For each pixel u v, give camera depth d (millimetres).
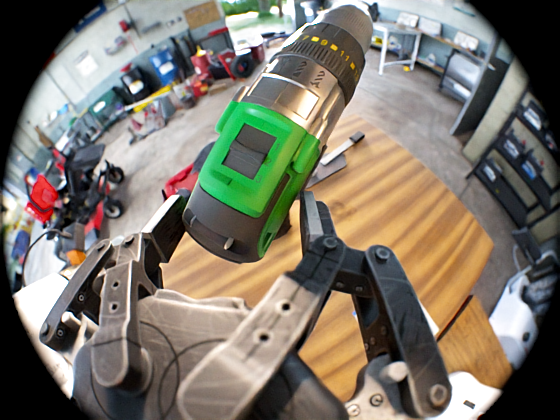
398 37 2610
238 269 366
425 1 1385
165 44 2813
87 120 2802
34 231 2294
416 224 352
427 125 1664
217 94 2573
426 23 1751
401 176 413
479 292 833
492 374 158
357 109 1883
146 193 1736
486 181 1080
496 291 781
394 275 52
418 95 1998
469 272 275
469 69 1312
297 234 384
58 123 2162
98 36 1548
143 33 2247
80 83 2030
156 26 2299
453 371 211
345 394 224
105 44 1825
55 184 2558
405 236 345
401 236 347
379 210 381
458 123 1378
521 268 758
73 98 2126
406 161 433
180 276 373
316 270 56
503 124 779
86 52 1613
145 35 2319
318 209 92
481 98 1053
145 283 56
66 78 1646
